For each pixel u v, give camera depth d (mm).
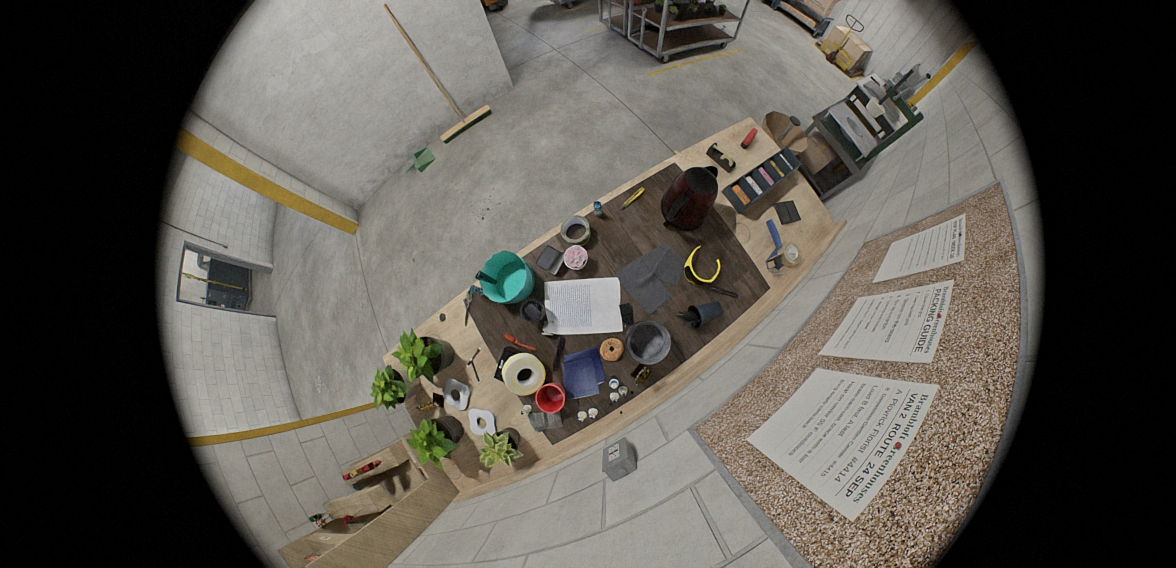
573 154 2088
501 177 2074
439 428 777
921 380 138
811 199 1025
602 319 955
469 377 926
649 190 1048
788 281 933
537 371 867
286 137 843
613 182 2021
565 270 995
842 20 1973
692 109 2166
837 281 578
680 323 942
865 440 163
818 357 404
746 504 224
